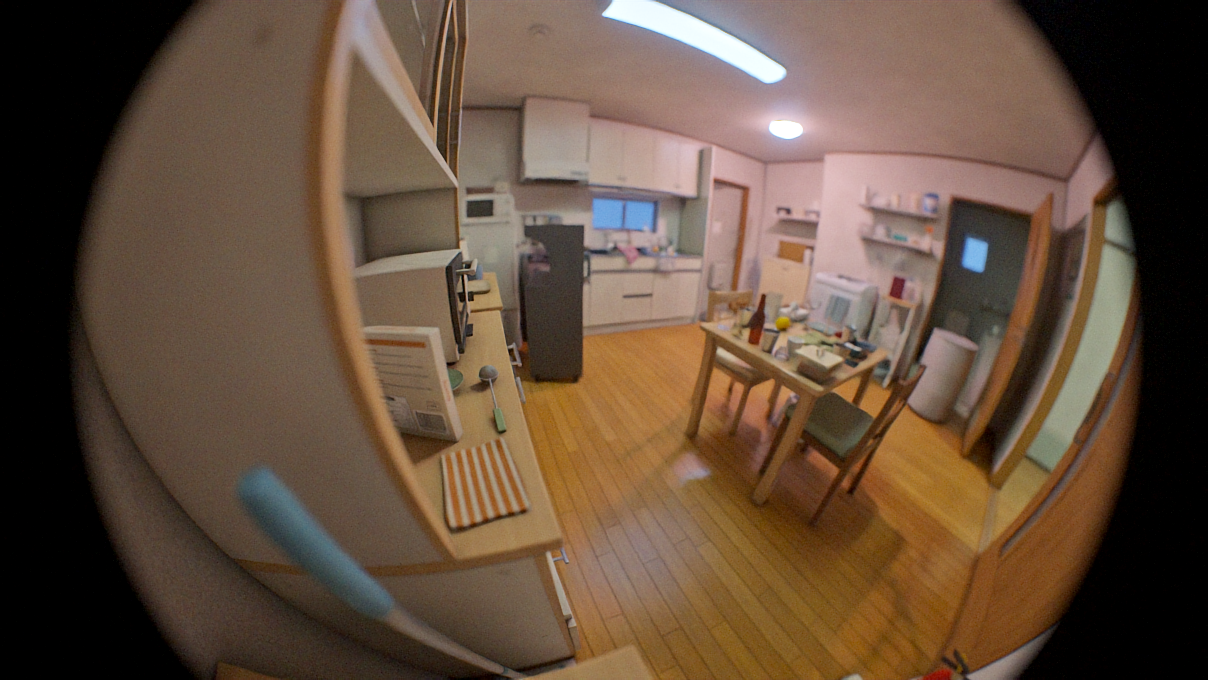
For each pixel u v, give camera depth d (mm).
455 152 668
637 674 137
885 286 2226
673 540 1015
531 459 349
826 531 943
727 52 1094
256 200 70
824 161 2760
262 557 119
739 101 1845
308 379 113
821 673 398
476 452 346
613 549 981
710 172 2812
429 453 335
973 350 1211
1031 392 685
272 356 99
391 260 594
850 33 635
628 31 1100
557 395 2007
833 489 910
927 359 1597
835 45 776
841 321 2332
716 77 1524
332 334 112
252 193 68
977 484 840
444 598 230
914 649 306
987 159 867
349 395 126
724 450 1520
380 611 108
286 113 61
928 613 400
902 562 666
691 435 1631
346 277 116
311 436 122
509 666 469
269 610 112
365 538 162
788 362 1034
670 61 1403
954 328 2343
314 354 111
